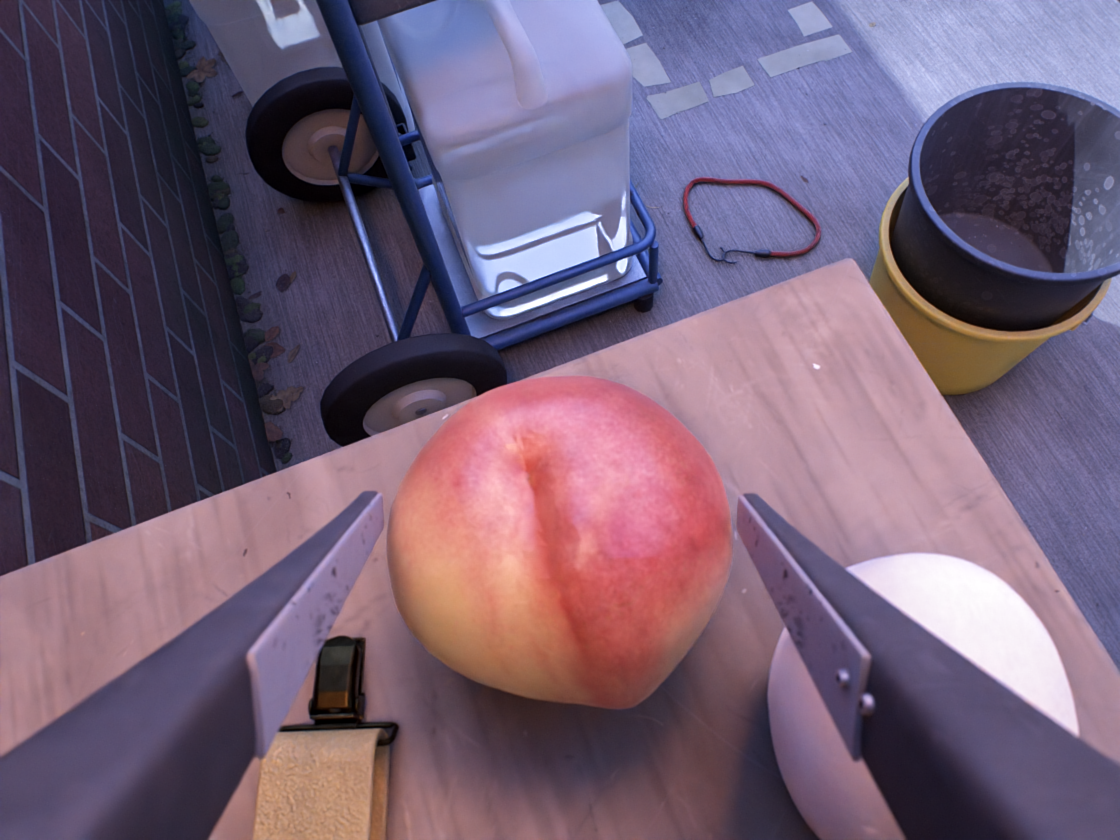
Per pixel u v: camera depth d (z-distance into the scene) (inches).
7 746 9.06
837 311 10.45
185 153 55.82
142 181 44.50
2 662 9.45
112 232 37.50
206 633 4.48
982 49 58.05
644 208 46.70
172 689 3.87
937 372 45.02
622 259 45.94
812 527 9.35
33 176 31.62
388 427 45.27
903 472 9.53
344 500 9.94
